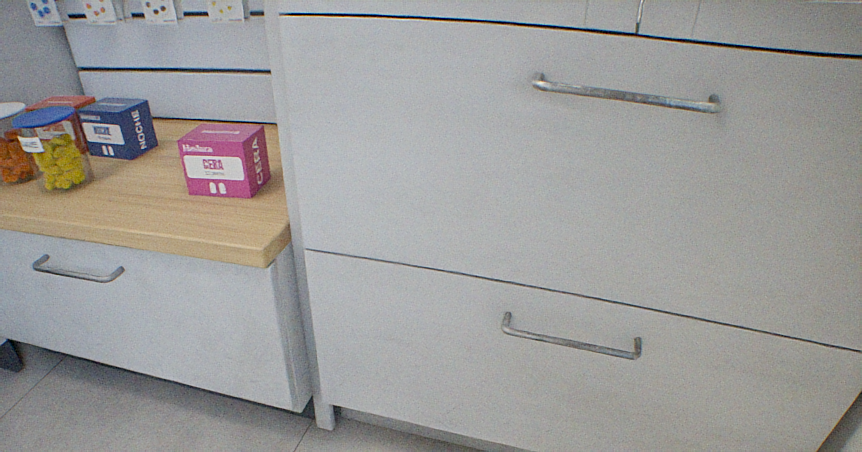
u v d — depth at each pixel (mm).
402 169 623
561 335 700
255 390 908
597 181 562
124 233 756
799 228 521
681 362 667
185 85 1045
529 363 745
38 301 948
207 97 1049
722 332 623
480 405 823
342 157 636
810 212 508
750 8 424
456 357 778
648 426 748
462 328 743
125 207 804
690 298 610
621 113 511
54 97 990
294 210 736
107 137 932
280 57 604
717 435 719
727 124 485
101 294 878
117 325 917
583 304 662
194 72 1027
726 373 655
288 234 759
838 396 622
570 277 644
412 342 786
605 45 477
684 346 652
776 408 662
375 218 676
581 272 636
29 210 814
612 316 659
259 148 803
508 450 960
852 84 433
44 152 825
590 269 629
